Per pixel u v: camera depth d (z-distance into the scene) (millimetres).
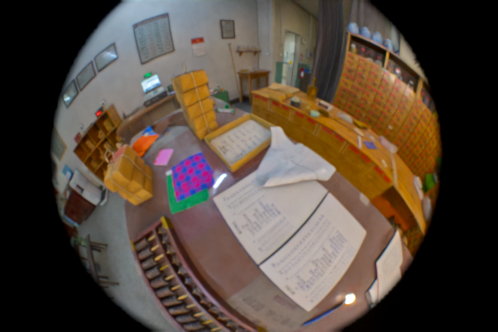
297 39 2059
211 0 683
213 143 401
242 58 2096
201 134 419
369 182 484
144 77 1037
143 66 964
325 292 81
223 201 258
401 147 550
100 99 612
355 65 714
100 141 771
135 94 1147
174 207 254
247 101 2909
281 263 157
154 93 1173
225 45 1649
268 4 955
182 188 283
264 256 171
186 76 253
